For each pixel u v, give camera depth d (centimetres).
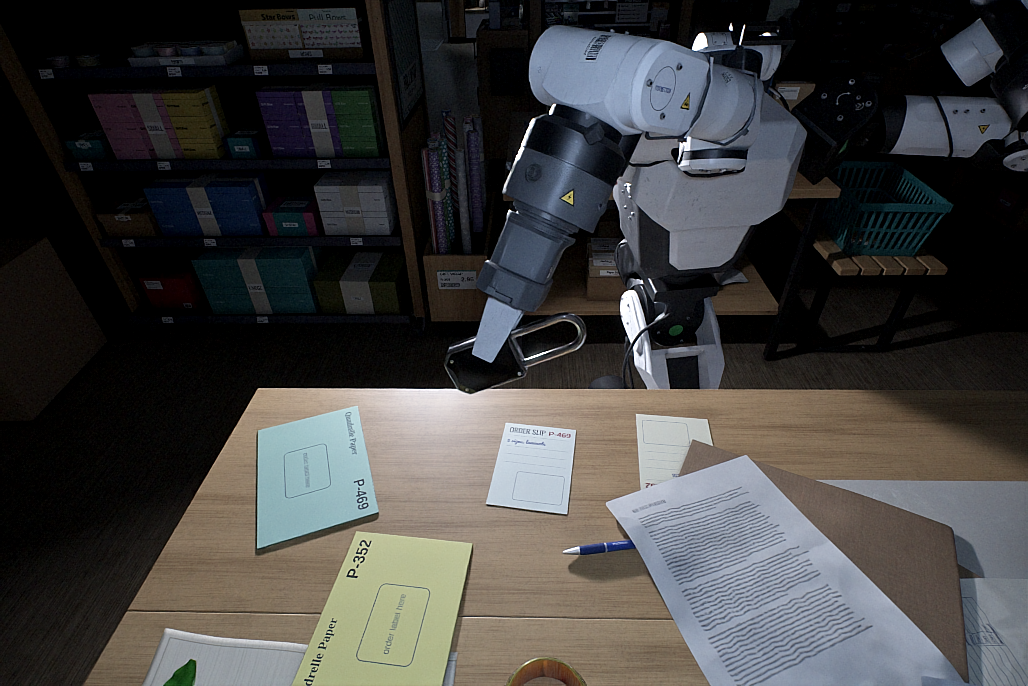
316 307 233.6
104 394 220.5
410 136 216.6
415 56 219.1
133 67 186.9
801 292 270.2
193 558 62.6
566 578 59.8
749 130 60.6
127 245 218.9
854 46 556.6
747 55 58.8
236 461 73.9
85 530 170.3
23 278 206.9
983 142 85.2
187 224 216.5
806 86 189.5
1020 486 68.0
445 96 595.3
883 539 61.6
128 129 197.4
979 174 334.2
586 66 43.3
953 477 69.4
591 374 224.3
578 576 59.9
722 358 110.7
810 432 76.0
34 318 211.1
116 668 53.4
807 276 282.1
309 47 193.2
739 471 70.2
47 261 217.9
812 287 273.6
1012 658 51.7
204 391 220.7
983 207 315.3
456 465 72.6
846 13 535.5
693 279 106.6
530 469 71.7
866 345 233.9
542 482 70.0
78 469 189.8
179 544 64.0
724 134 58.1
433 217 215.0
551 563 61.2
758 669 51.9
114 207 219.4
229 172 219.7
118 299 277.7
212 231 218.1
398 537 63.8
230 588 59.6
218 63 188.7
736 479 69.2
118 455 194.6
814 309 220.4
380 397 83.4
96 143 200.3
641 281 117.9
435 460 73.3
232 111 218.9
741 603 56.5
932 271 199.0
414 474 71.5
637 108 41.8
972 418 77.5
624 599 57.8
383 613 56.5
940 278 277.9
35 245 212.7
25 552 164.6
